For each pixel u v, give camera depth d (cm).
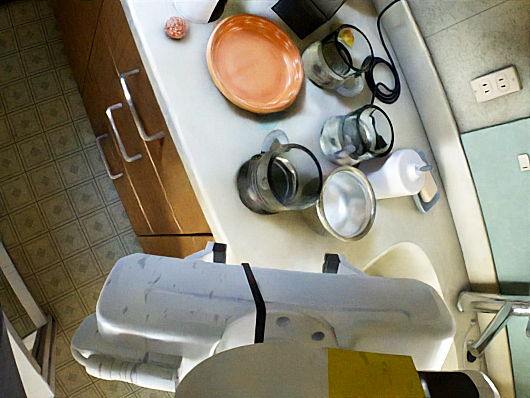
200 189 49.4
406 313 19.4
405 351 16.2
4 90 99.1
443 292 74.1
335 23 65.9
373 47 70.7
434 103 71.3
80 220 108.9
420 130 75.3
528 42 52.3
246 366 11.5
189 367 16.6
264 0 57.9
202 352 16.2
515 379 76.6
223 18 53.4
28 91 103.3
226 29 51.9
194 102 49.7
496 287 74.0
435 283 73.5
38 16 105.8
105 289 18.4
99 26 64.3
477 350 59.4
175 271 21.0
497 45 57.2
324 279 22.0
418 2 66.0
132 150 74.7
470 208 73.4
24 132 101.9
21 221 99.2
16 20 101.7
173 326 16.4
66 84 110.1
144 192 79.4
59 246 104.6
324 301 19.8
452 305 75.6
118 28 55.9
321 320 16.8
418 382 11.2
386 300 20.3
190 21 50.5
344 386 10.8
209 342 16.1
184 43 49.7
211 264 22.3
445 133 71.9
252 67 53.9
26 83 103.1
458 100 68.3
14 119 100.5
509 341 75.5
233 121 52.4
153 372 14.9
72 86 111.1
